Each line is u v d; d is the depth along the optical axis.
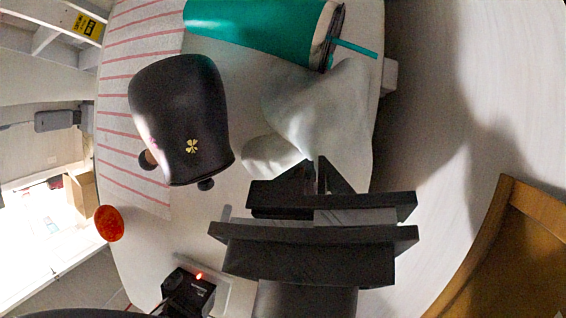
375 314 0.183
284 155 0.183
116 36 0.305
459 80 0.118
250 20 0.174
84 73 0.640
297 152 0.166
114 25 0.306
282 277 0.077
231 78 0.269
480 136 0.092
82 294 1.247
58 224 2.830
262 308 0.077
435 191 0.154
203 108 0.194
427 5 0.149
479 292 0.050
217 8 0.181
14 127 0.841
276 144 0.204
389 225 0.074
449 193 0.129
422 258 0.143
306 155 0.137
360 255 0.071
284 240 0.083
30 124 1.026
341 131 0.171
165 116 0.179
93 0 0.367
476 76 0.090
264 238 0.087
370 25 0.199
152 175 0.345
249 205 0.101
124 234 0.433
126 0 0.284
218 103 0.210
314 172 0.136
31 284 0.661
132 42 0.299
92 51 0.494
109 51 0.322
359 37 0.208
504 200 0.052
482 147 0.089
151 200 0.362
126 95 0.327
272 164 0.204
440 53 0.147
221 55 0.265
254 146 0.240
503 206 0.052
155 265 0.421
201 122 0.196
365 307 0.218
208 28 0.206
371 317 0.188
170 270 0.406
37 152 1.164
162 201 0.353
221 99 0.216
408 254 0.172
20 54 0.282
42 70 0.417
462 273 0.072
